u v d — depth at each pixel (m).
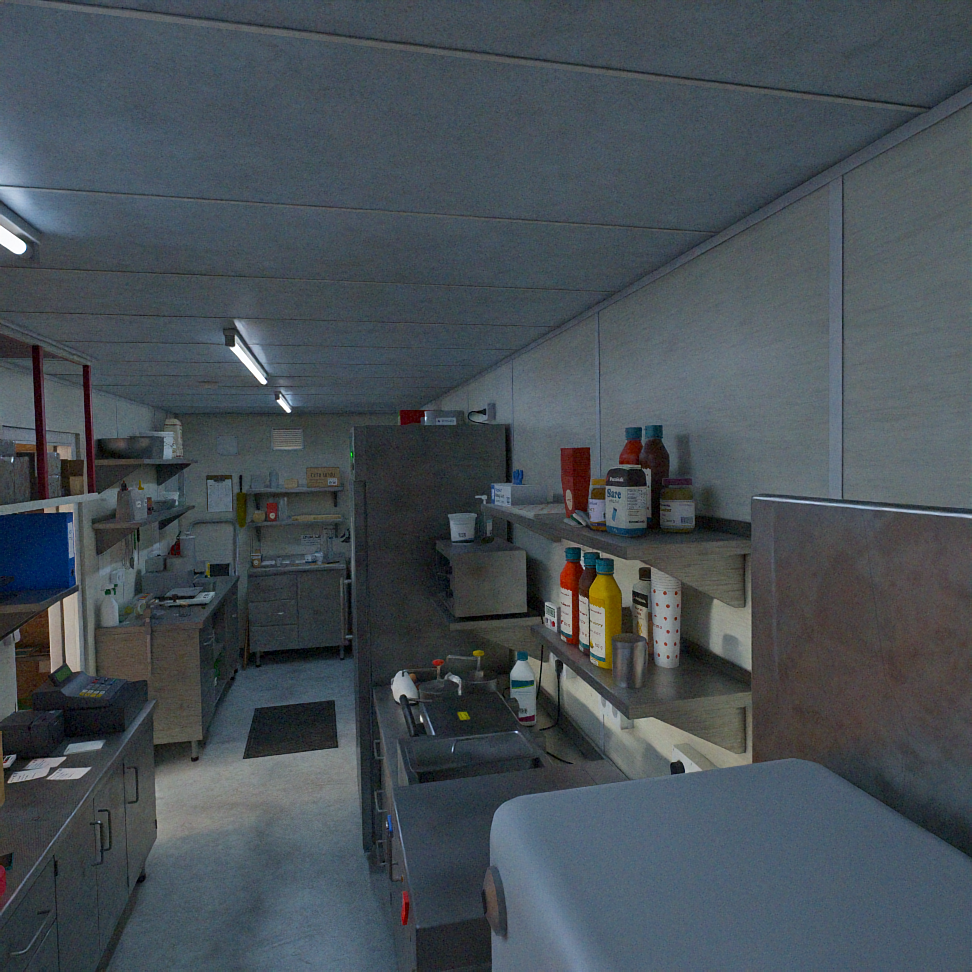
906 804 0.091
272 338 2.500
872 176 1.010
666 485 1.502
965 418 0.873
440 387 4.319
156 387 4.027
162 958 2.493
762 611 0.121
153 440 4.182
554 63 0.781
